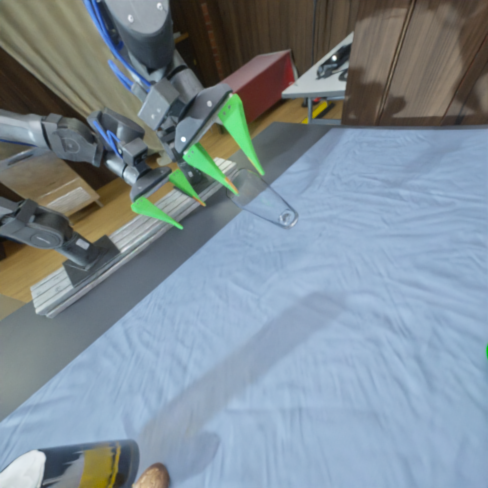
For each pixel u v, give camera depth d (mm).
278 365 379
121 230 718
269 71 2849
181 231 692
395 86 805
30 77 2446
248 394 366
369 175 615
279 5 2834
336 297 424
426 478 283
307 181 675
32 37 2193
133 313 535
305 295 443
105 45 2500
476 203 479
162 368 432
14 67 2374
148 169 490
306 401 342
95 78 2538
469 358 333
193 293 523
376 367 346
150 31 236
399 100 820
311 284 454
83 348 514
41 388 483
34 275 2208
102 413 416
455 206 486
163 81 266
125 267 653
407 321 373
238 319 449
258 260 532
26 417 456
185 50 3718
